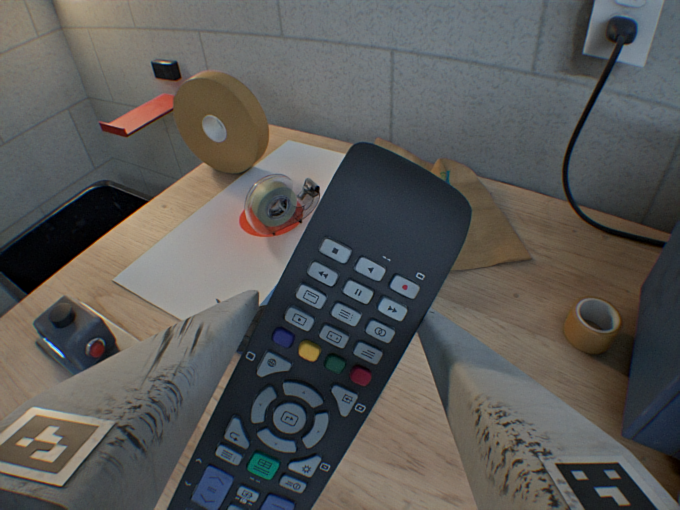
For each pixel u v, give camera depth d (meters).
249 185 0.638
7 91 0.922
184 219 0.592
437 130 0.650
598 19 0.410
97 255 0.548
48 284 0.514
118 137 1.170
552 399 0.089
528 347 0.411
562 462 0.065
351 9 0.591
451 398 0.106
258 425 0.153
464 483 0.324
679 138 0.465
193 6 0.731
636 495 0.056
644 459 0.320
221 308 0.138
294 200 0.539
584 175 0.568
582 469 0.063
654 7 0.371
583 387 0.375
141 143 1.124
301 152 0.699
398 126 0.682
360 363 0.151
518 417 0.080
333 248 0.143
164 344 0.103
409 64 0.603
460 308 0.452
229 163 0.653
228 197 0.619
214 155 0.655
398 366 0.406
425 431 0.358
